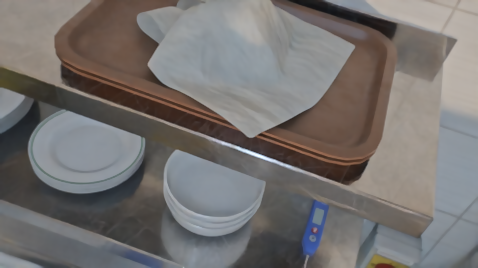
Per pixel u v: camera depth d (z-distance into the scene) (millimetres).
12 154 859
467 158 828
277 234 836
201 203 806
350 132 561
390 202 516
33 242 1295
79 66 536
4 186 814
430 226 974
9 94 883
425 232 992
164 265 780
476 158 822
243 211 752
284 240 831
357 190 519
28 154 864
